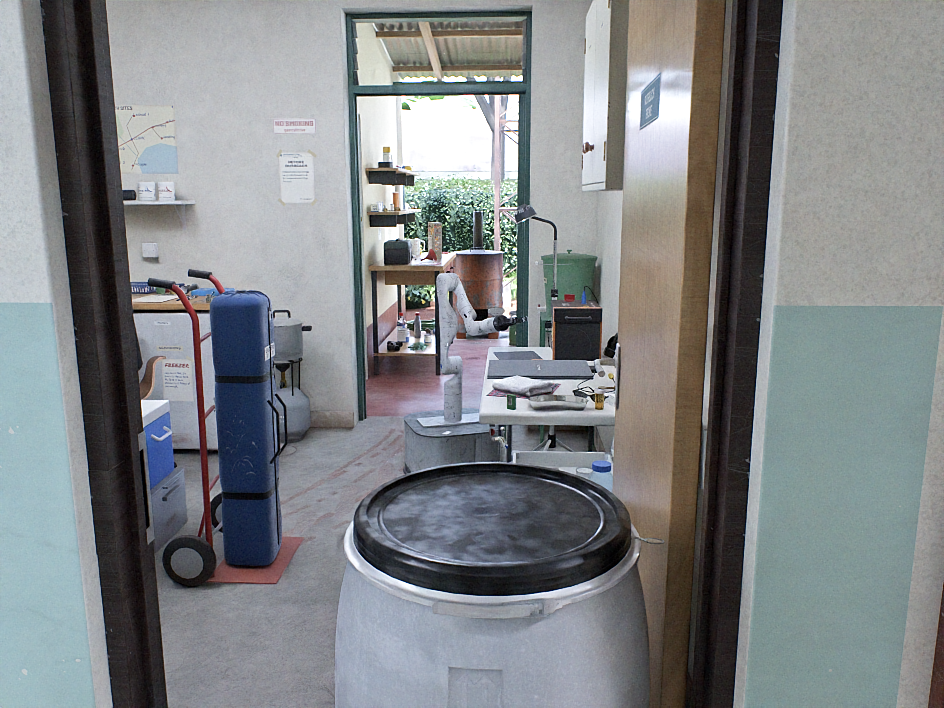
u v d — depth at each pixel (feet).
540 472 4.499
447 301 12.754
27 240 3.212
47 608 3.541
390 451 14.714
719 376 3.444
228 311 9.360
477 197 48.584
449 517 3.908
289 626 8.709
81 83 3.286
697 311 3.649
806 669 3.400
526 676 3.288
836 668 3.392
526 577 3.288
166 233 15.720
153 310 14.357
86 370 3.447
